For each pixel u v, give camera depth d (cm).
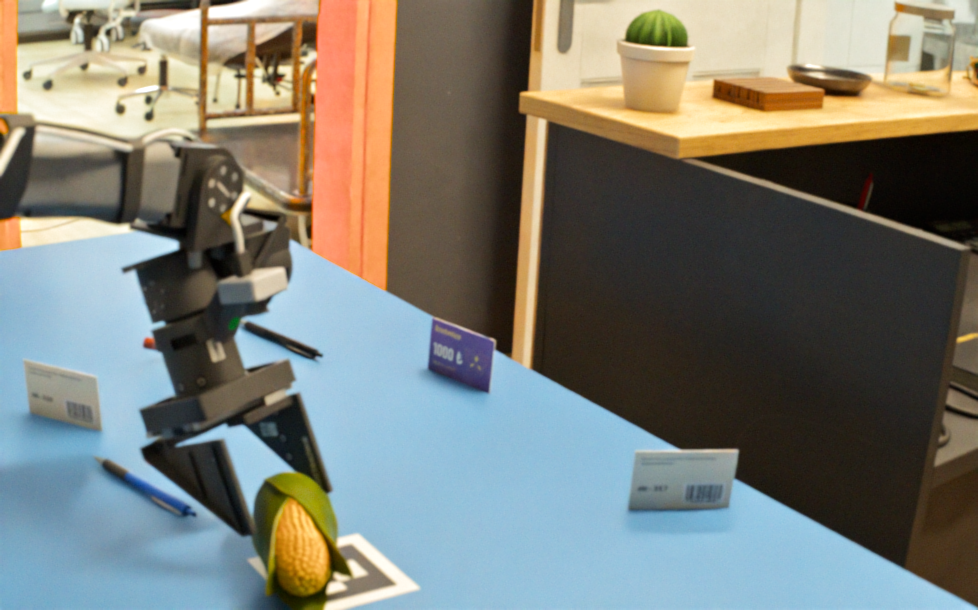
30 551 97.6
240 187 97.3
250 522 95.5
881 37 393.7
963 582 138.5
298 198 389.5
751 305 137.3
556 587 98.3
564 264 160.3
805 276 130.9
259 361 137.4
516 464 117.9
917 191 205.1
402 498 110.6
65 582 93.9
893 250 121.6
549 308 163.9
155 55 828.8
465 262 322.8
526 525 107.3
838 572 101.9
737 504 112.5
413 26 294.1
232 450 117.1
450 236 317.8
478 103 311.1
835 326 128.8
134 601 92.4
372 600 95.1
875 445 126.8
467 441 121.9
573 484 114.8
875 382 125.8
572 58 296.1
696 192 141.0
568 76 296.9
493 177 320.2
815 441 133.1
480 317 330.6
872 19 388.7
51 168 82.5
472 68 307.1
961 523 133.8
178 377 98.0
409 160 304.3
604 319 156.1
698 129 145.8
